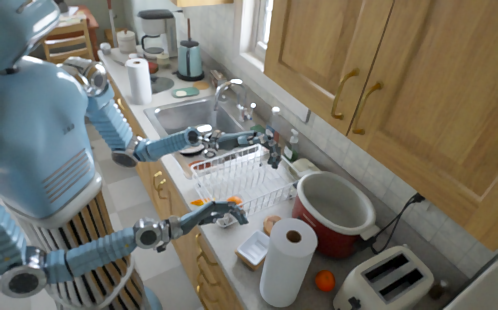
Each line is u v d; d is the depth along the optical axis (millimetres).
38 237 919
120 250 799
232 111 1804
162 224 856
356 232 992
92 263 772
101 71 865
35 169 728
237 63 1857
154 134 1578
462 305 446
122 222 2241
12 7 546
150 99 1788
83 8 3459
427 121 646
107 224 1056
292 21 910
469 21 525
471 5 515
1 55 560
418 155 689
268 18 1747
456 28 546
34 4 595
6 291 684
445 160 637
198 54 1974
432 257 1074
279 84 1040
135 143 1088
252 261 1031
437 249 1064
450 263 1027
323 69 854
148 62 2019
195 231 1401
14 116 641
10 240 665
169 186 1610
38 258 731
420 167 687
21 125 656
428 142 656
